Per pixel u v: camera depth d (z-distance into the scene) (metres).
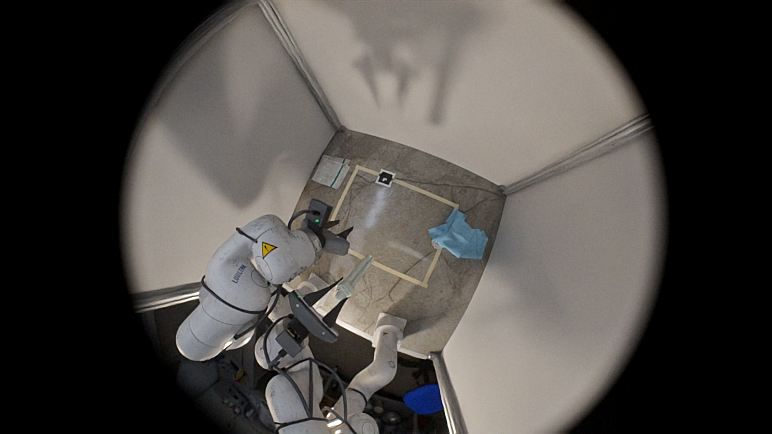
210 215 0.253
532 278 0.292
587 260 0.157
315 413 0.103
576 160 0.215
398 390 1.181
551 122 0.206
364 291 0.568
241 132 0.263
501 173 0.502
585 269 0.155
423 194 0.607
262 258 0.151
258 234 0.160
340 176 0.639
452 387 0.309
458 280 0.549
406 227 0.593
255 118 0.283
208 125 0.169
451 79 0.257
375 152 0.648
